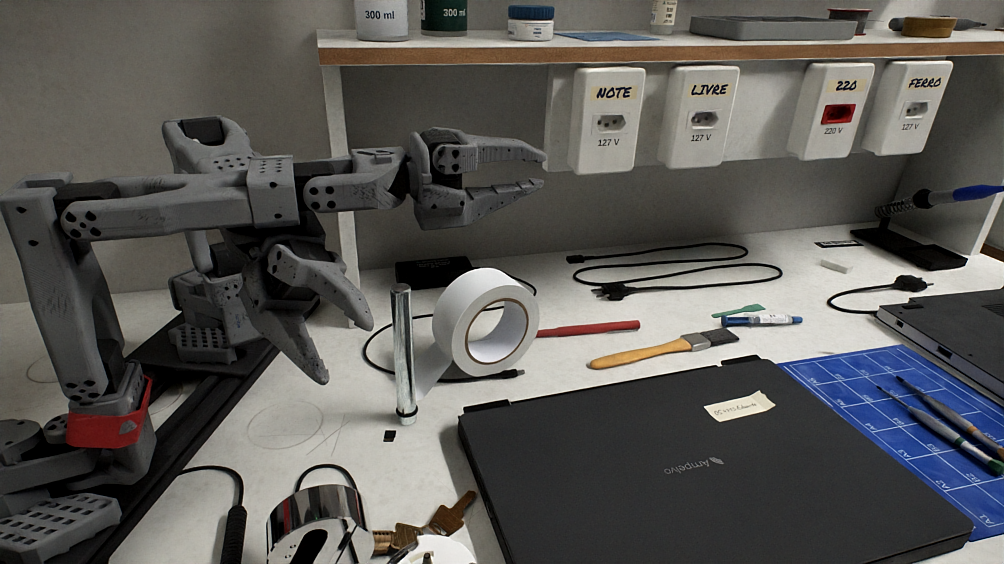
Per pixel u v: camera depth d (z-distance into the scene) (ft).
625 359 2.292
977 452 1.868
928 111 2.576
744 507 1.586
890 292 2.898
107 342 1.392
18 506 1.401
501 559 1.522
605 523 1.527
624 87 2.160
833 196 3.594
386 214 2.894
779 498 1.617
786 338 2.500
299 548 1.451
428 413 2.018
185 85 2.429
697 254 3.249
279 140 2.615
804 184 3.496
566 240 3.231
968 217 3.298
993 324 2.494
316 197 1.267
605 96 2.156
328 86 2.051
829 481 1.677
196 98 2.460
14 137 2.355
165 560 1.502
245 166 1.526
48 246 1.163
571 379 2.208
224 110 2.506
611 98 2.165
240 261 1.900
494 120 2.832
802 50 2.367
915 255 3.168
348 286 1.262
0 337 2.377
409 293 1.759
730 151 2.531
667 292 2.844
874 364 2.335
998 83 3.094
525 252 3.195
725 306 2.734
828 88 2.393
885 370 2.301
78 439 1.348
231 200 1.222
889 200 3.727
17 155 2.384
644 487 1.638
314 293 1.406
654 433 1.834
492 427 1.840
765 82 2.430
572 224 3.197
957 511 1.597
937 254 3.247
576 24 2.738
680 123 2.286
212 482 1.729
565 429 1.840
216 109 2.497
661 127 2.392
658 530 1.512
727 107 2.310
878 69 2.548
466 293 2.069
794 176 3.451
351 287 1.265
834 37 2.485
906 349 2.437
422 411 2.027
